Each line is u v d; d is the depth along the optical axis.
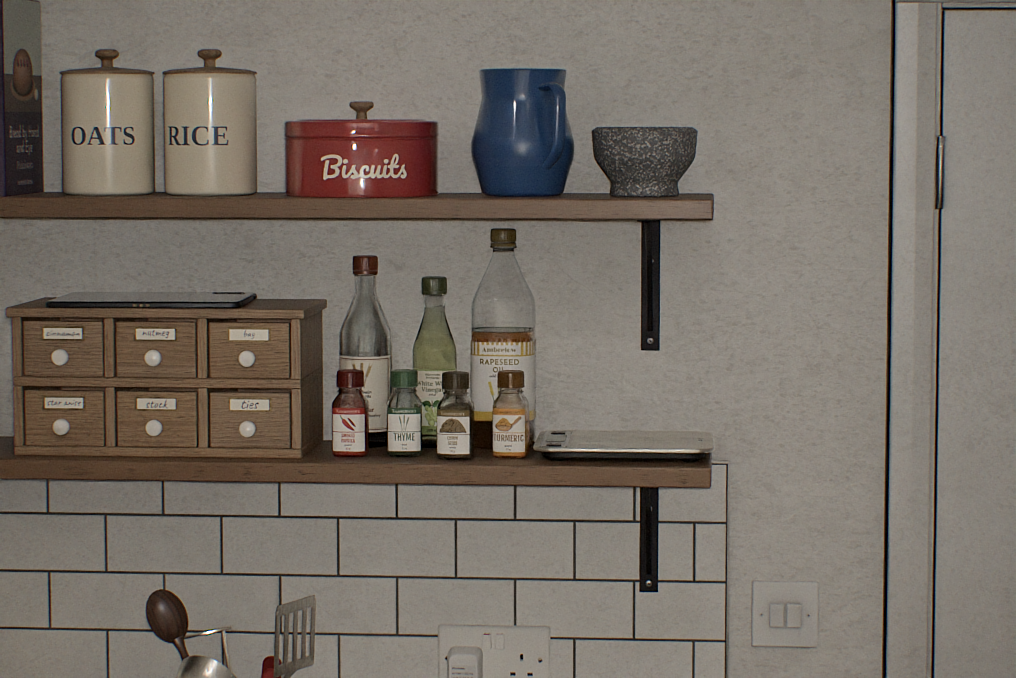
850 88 3.069
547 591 3.151
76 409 3.001
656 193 2.953
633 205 2.886
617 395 3.130
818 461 3.115
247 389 3.131
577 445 2.969
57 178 3.167
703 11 3.076
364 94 3.123
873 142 3.073
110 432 3.000
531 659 3.152
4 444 3.113
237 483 3.173
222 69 2.981
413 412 2.990
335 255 3.145
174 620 3.069
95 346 2.993
